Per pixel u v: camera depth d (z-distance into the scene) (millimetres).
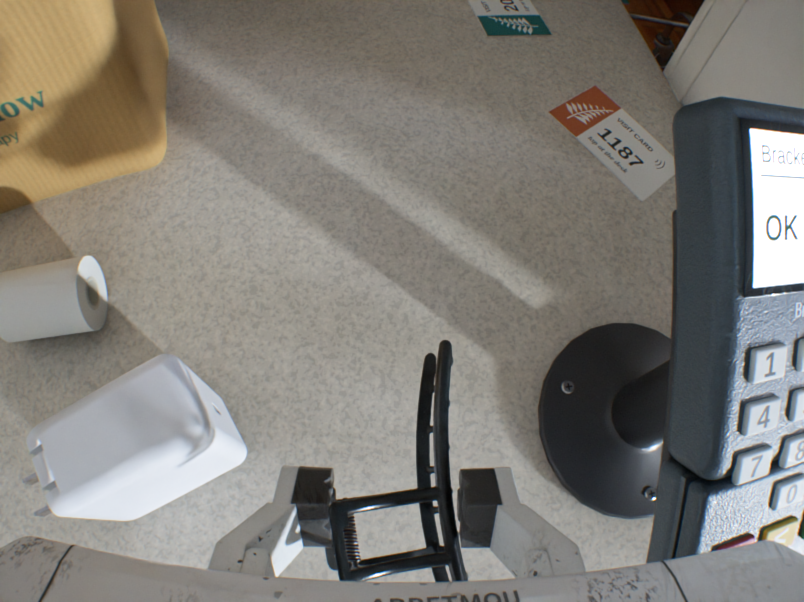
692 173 135
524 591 96
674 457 155
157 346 249
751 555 97
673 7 1630
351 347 258
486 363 261
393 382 253
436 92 328
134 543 210
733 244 125
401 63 336
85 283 228
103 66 209
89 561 94
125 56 216
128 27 227
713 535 141
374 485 234
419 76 333
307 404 245
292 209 285
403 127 314
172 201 281
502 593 96
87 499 153
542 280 281
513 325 270
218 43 334
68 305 218
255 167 294
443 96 327
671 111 346
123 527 213
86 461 156
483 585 98
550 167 312
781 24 238
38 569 88
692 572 95
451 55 344
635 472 239
